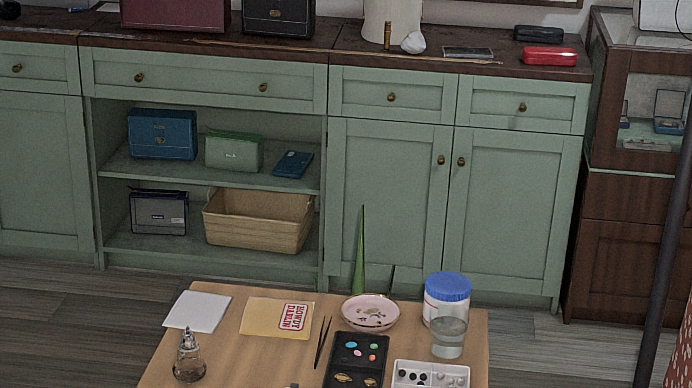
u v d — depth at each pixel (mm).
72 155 3186
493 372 2932
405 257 3203
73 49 3023
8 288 3265
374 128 3011
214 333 1484
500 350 3040
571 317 3221
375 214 3149
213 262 3366
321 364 1422
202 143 3485
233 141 3232
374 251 3208
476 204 3088
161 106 3549
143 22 3082
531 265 3157
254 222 3306
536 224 3092
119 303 3205
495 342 3079
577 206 3103
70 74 3061
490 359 2994
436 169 3044
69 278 3338
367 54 2942
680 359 1693
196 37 3044
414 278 3225
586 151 3040
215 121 3548
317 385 1376
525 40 3132
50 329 3053
